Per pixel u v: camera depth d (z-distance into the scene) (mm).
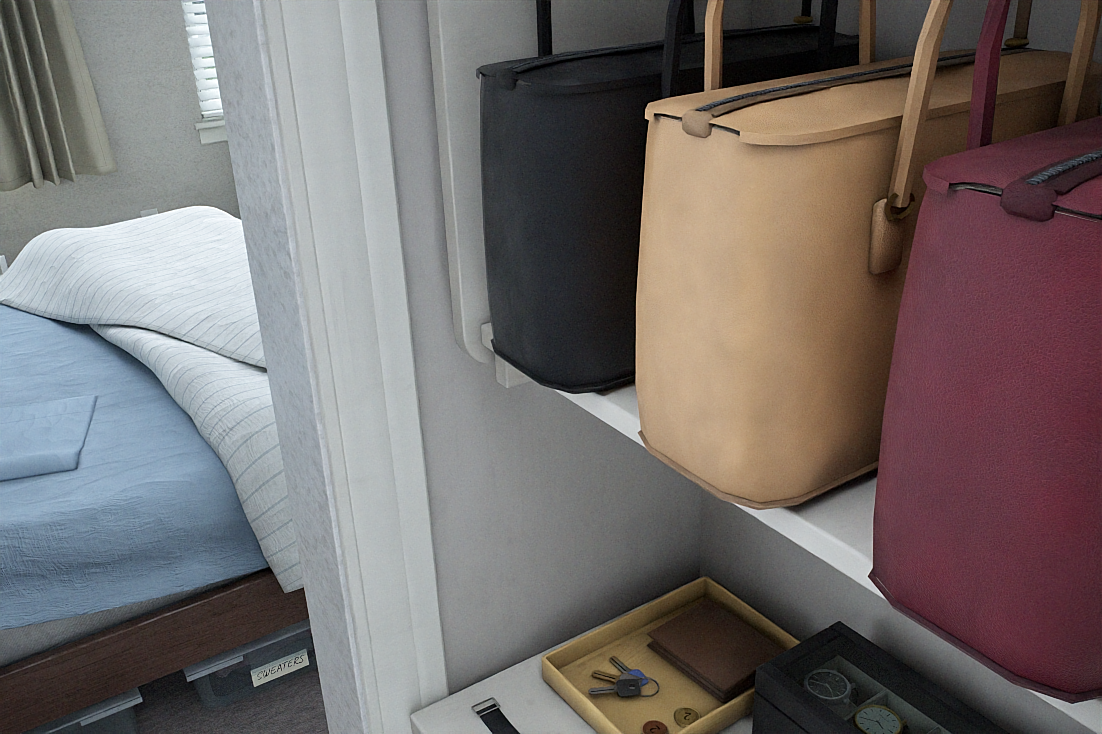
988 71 463
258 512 2061
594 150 652
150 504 2033
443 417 931
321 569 976
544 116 648
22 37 3730
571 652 1038
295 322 834
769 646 1030
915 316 442
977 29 733
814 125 504
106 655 2040
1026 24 644
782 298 522
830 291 530
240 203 876
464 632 1037
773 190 502
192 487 2077
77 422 2317
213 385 2226
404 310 851
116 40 4076
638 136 667
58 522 1952
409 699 1008
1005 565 433
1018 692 862
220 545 2147
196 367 2296
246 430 2092
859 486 610
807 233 511
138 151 4264
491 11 768
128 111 4190
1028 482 412
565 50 815
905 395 457
